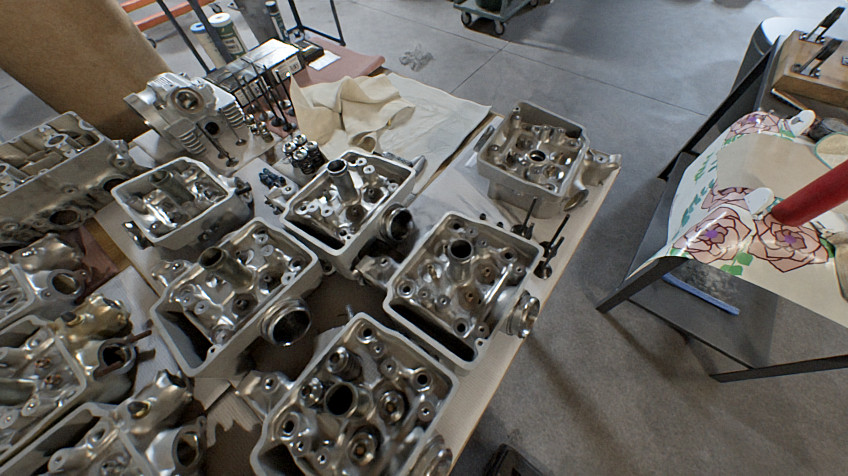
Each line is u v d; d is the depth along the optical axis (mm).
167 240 429
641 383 1036
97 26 1297
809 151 701
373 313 433
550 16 2495
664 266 822
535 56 2175
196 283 401
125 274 482
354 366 324
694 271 1059
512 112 527
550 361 1084
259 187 572
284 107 698
